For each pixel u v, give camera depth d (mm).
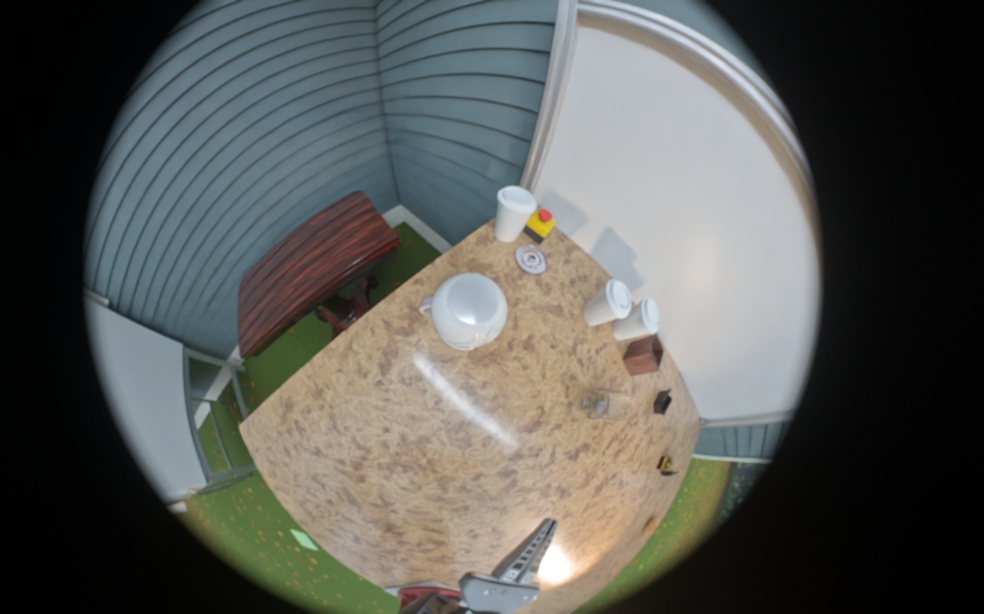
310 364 263
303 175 658
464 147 593
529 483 139
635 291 339
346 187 960
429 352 306
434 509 106
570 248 450
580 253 443
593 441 170
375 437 204
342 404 231
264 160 392
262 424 126
